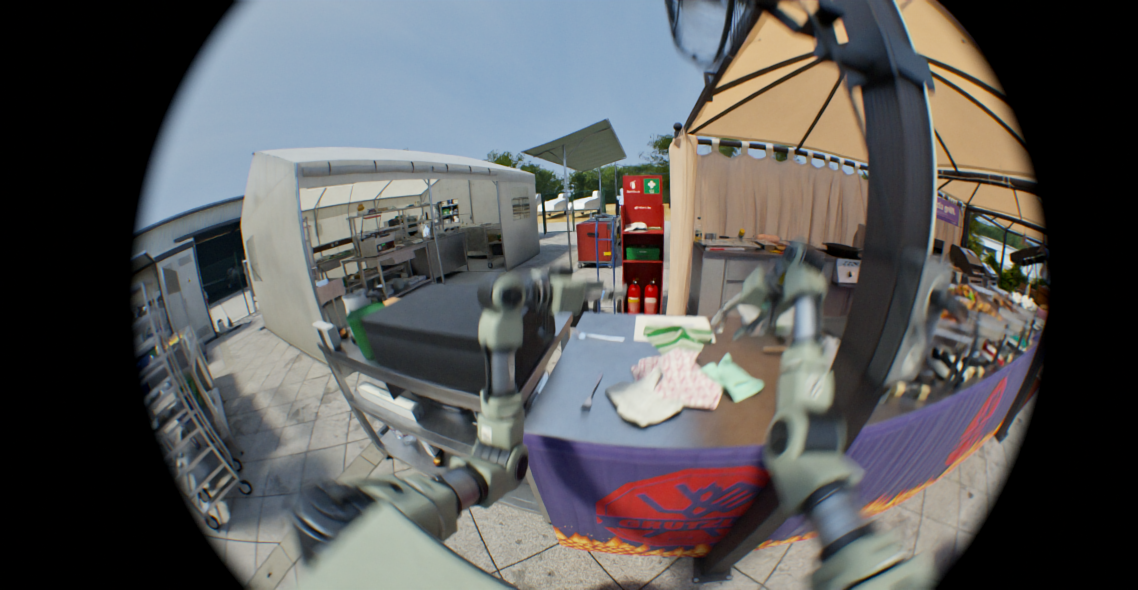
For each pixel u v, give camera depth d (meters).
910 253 0.179
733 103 1.892
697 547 0.667
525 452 0.425
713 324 0.611
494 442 0.393
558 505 0.667
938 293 0.142
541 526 0.942
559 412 0.622
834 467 0.169
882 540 0.059
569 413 0.618
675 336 0.933
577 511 0.657
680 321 1.061
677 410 0.580
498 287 0.389
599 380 0.734
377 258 3.303
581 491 0.603
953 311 0.117
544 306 0.466
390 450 1.132
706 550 0.669
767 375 0.672
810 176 2.491
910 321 0.147
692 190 2.010
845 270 1.967
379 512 0.089
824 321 0.910
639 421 0.559
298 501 0.081
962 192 1.260
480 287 0.413
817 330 0.315
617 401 0.620
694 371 0.698
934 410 0.307
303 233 1.483
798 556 0.549
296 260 1.587
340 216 4.651
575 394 0.686
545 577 0.685
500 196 5.006
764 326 0.426
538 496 0.848
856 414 0.281
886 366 0.212
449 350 0.652
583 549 0.797
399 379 0.749
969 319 0.323
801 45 0.802
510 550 0.802
